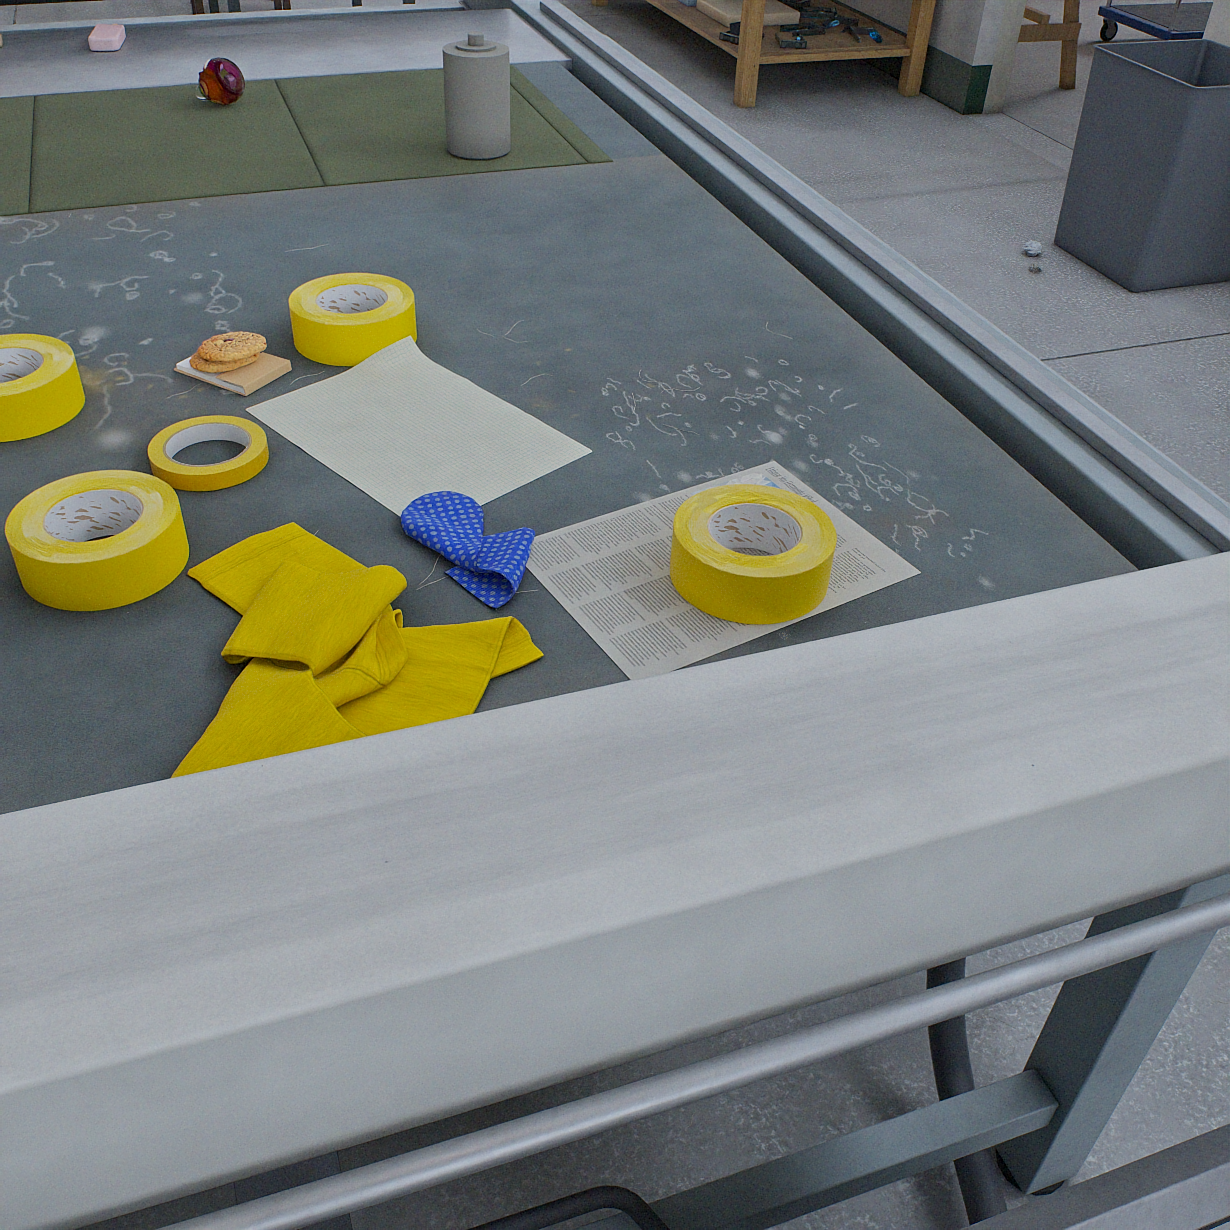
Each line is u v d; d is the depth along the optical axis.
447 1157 0.509
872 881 0.543
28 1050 0.439
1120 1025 1.275
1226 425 3.103
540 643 0.969
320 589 0.971
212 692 0.911
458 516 1.098
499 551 1.050
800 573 0.973
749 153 1.831
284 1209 0.490
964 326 1.384
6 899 0.491
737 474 1.176
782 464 1.194
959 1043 1.548
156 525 0.993
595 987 0.518
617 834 0.531
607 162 1.868
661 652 0.965
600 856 0.521
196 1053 0.454
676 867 0.517
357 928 0.487
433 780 0.551
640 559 1.062
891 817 0.544
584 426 1.238
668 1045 0.570
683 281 1.528
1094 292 3.730
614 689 0.604
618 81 2.164
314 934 0.484
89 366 1.301
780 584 0.973
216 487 1.121
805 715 0.594
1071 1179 1.541
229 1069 0.467
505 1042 0.521
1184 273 3.754
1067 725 0.595
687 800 0.548
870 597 1.032
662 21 6.223
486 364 1.335
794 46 5.102
